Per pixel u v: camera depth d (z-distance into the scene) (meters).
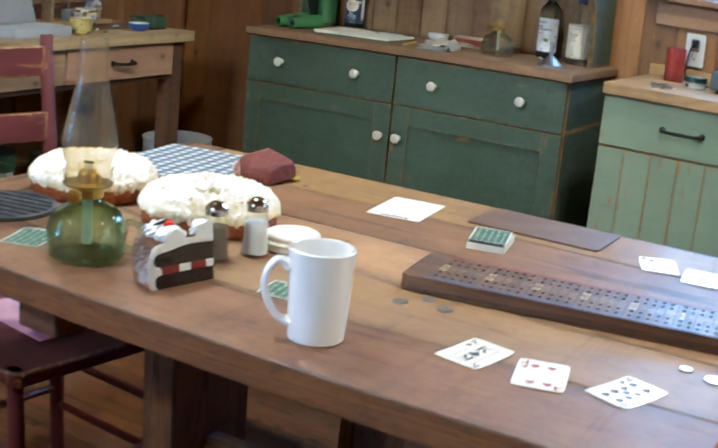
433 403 1.141
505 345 1.331
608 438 1.088
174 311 1.338
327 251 1.307
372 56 3.791
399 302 1.447
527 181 3.584
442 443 1.120
